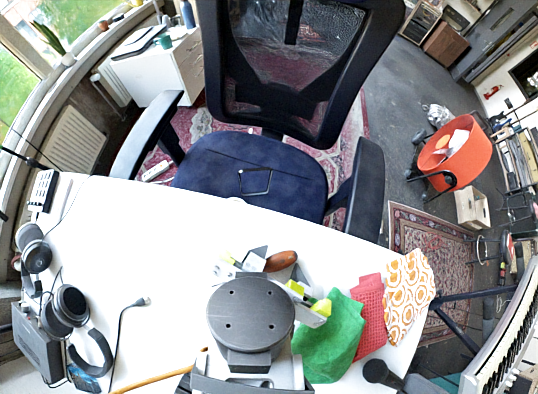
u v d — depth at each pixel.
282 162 0.593
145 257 0.317
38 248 0.255
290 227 0.322
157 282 0.314
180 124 1.201
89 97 0.787
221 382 0.104
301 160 0.599
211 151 0.597
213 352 0.135
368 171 0.370
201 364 0.122
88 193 0.328
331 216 1.146
